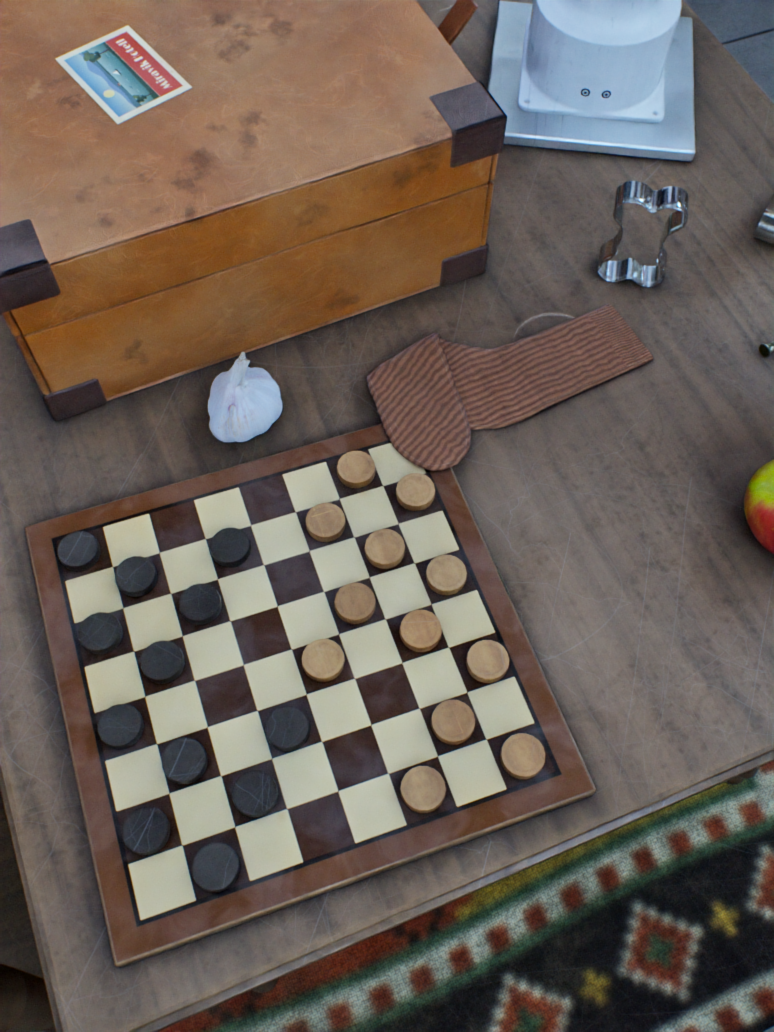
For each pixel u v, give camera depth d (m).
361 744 0.629
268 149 0.672
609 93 0.876
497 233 0.850
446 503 0.712
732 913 1.295
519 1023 1.234
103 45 0.721
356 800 0.613
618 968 1.264
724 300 0.817
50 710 0.651
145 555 0.691
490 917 1.292
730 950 1.274
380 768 0.622
